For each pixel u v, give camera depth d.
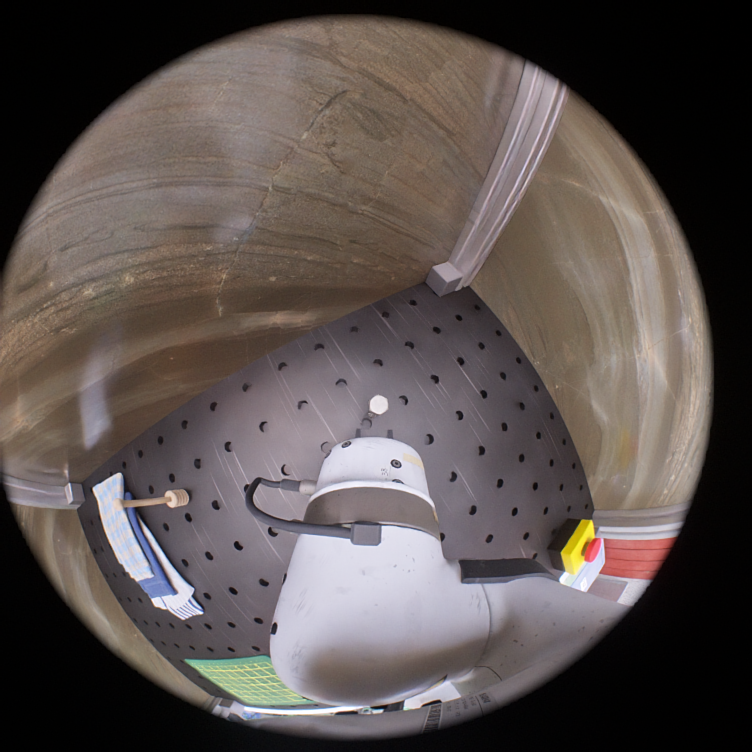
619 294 0.097
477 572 0.056
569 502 0.192
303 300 0.214
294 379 0.250
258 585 0.160
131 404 0.162
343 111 0.062
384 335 0.275
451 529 0.193
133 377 0.142
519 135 0.075
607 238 0.080
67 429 0.094
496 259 0.244
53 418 0.071
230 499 0.197
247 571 0.166
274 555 0.177
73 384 0.084
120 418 0.161
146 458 0.200
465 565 0.064
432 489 0.211
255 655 0.103
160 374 0.167
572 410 0.220
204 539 0.174
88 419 0.119
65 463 0.105
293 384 0.247
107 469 0.181
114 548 0.119
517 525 0.189
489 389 0.255
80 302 0.059
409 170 0.123
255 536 0.184
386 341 0.272
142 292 0.097
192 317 0.146
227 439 0.221
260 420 0.231
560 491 0.201
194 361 0.188
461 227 0.226
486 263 0.264
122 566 0.119
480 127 0.082
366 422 0.248
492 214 0.178
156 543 0.153
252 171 0.080
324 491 0.101
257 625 0.132
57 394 0.069
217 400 0.236
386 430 0.233
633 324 0.090
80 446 0.123
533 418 0.242
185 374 0.193
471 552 0.181
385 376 0.255
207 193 0.076
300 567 0.064
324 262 0.183
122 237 0.059
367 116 0.069
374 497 0.087
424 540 0.072
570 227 0.117
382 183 0.129
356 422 0.235
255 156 0.072
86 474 0.158
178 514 0.181
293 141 0.073
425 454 0.225
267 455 0.218
